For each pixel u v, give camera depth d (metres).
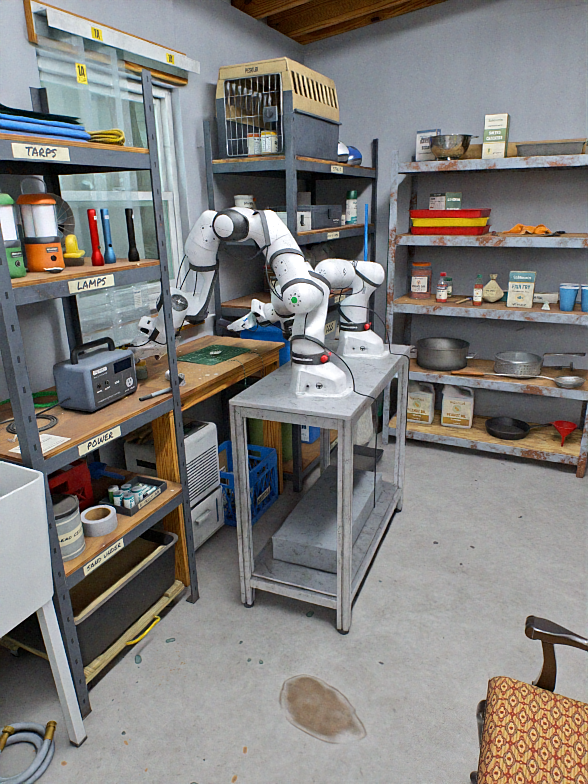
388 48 3.206
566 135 2.954
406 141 3.316
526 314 2.890
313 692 1.723
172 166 2.524
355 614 2.049
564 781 1.035
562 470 3.104
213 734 1.591
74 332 2.010
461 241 2.923
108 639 1.763
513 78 2.981
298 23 3.182
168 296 1.761
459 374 3.170
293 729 1.602
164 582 1.998
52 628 1.418
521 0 2.861
